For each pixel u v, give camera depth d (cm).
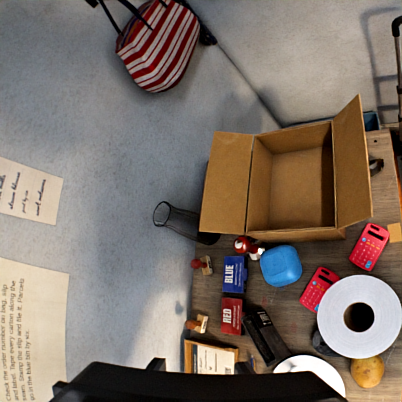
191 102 81.3
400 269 54.9
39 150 34.5
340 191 51.9
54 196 38.2
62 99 38.2
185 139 78.7
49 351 31.6
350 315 40.8
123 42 47.5
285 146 70.2
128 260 55.8
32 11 24.3
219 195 59.7
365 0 73.2
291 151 73.6
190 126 81.0
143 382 6.6
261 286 66.1
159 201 67.5
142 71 51.6
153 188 65.6
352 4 75.7
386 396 47.3
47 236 36.3
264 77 118.2
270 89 127.0
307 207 67.1
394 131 144.1
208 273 70.8
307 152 71.7
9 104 26.4
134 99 58.3
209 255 74.8
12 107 27.2
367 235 59.0
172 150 73.0
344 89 124.8
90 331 42.3
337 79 118.0
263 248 67.2
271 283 61.5
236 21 85.0
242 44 97.3
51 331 33.3
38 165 34.6
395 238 57.2
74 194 43.0
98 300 46.0
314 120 153.0
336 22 85.0
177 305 69.7
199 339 68.3
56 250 38.0
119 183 54.8
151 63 50.3
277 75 116.9
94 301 45.0
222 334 66.2
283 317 61.6
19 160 30.3
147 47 48.3
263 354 52.6
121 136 55.1
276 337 57.1
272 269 61.4
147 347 56.4
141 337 55.3
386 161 63.0
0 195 26.6
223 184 60.6
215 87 94.8
